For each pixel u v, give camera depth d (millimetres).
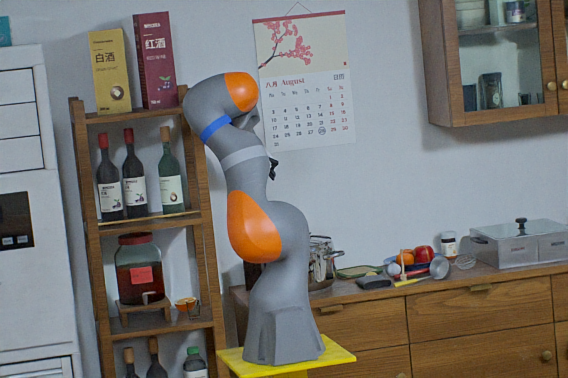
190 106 4183
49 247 4580
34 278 4581
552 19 4867
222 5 4932
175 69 4924
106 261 4947
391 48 5062
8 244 4552
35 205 4557
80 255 4928
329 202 5078
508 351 4823
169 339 5018
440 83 4908
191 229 4992
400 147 5107
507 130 5177
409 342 4754
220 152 4157
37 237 4569
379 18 5043
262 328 4106
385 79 5070
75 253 4924
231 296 5045
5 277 4563
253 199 4075
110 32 4669
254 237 4039
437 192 5151
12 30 4805
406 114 5098
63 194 4895
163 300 4814
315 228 5078
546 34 4869
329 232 5089
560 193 5241
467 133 5149
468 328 4787
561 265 4813
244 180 4104
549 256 4873
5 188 4534
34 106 4535
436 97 4972
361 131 5073
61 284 4599
